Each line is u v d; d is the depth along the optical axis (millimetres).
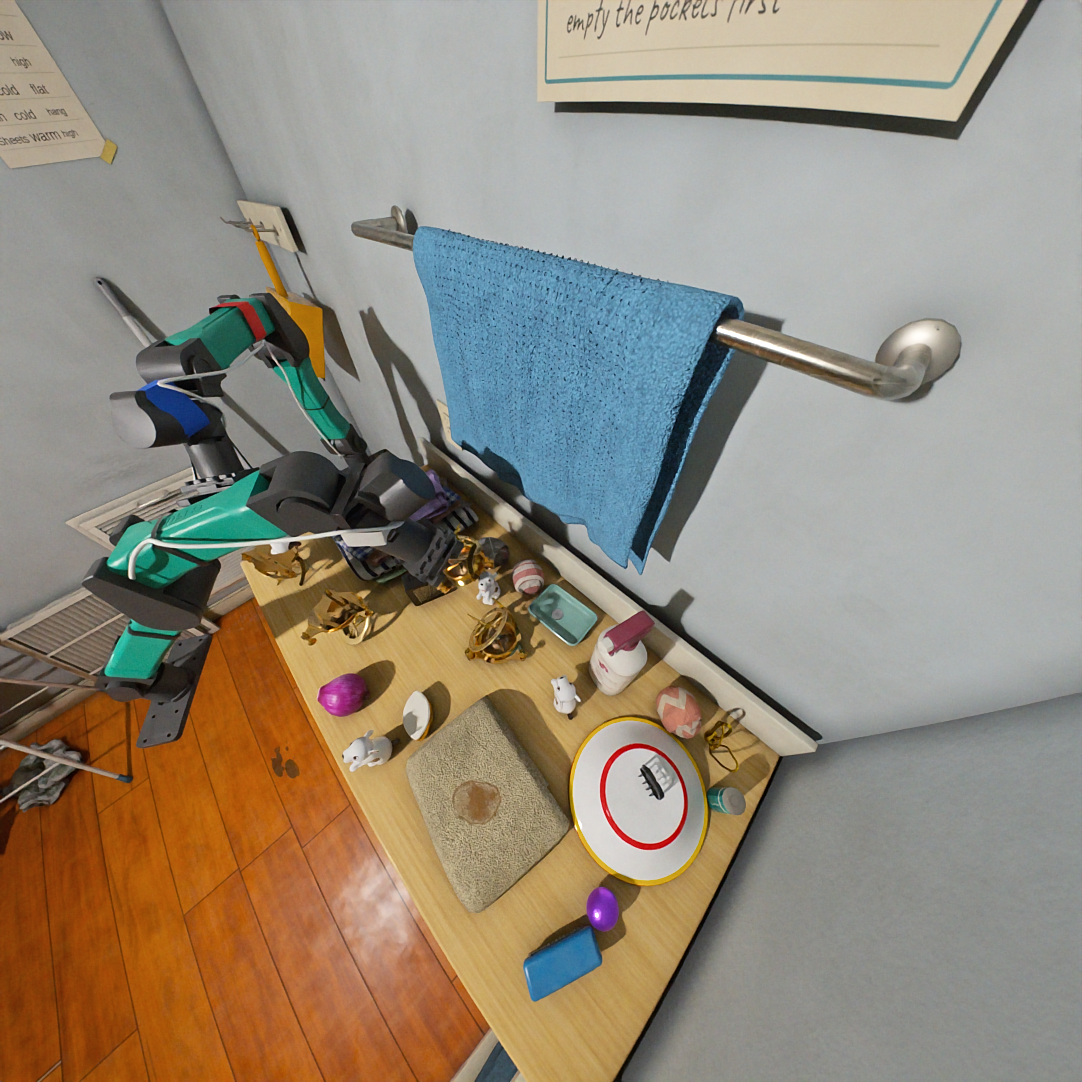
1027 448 191
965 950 189
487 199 365
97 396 920
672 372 219
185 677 548
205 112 778
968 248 167
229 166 864
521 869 419
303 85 466
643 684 595
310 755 1229
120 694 456
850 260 203
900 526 265
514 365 322
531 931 393
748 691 506
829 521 305
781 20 153
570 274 239
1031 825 205
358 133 445
